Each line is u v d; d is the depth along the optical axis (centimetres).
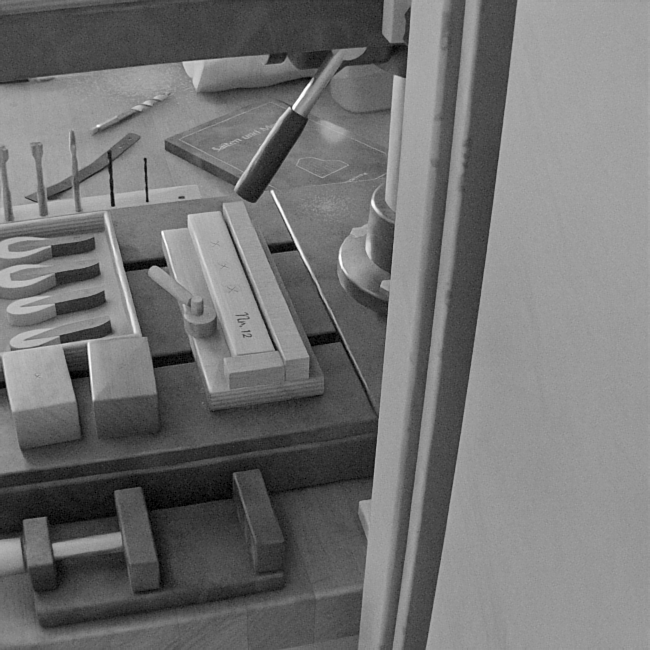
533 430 37.3
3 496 67.7
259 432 70.6
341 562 69.2
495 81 38.8
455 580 47.1
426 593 54.9
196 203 93.1
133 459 68.6
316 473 73.5
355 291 81.9
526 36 33.6
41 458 67.9
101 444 69.1
